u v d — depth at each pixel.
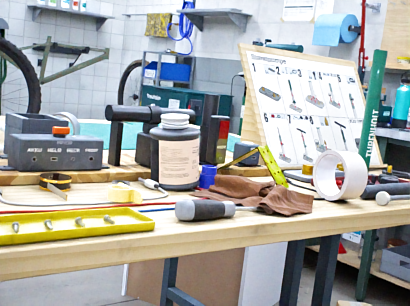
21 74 5.339
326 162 1.082
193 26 4.999
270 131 1.327
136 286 2.606
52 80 5.209
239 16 4.402
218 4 4.736
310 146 1.399
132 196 0.859
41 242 0.639
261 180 1.188
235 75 4.331
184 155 0.974
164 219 0.796
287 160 1.332
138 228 0.715
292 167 1.318
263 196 0.972
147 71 4.897
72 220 0.729
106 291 2.653
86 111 5.825
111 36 5.843
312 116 1.441
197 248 0.766
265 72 1.382
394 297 3.008
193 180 0.997
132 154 1.221
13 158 0.926
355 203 1.062
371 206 1.051
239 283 2.355
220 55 4.713
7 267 0.603
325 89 1.510
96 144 0.985
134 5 5.764
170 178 0.979
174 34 5.222
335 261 1.655
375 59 1.364
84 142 0.970
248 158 1.219
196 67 4.966
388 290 3.105
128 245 0.695
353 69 1.622
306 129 1.410
